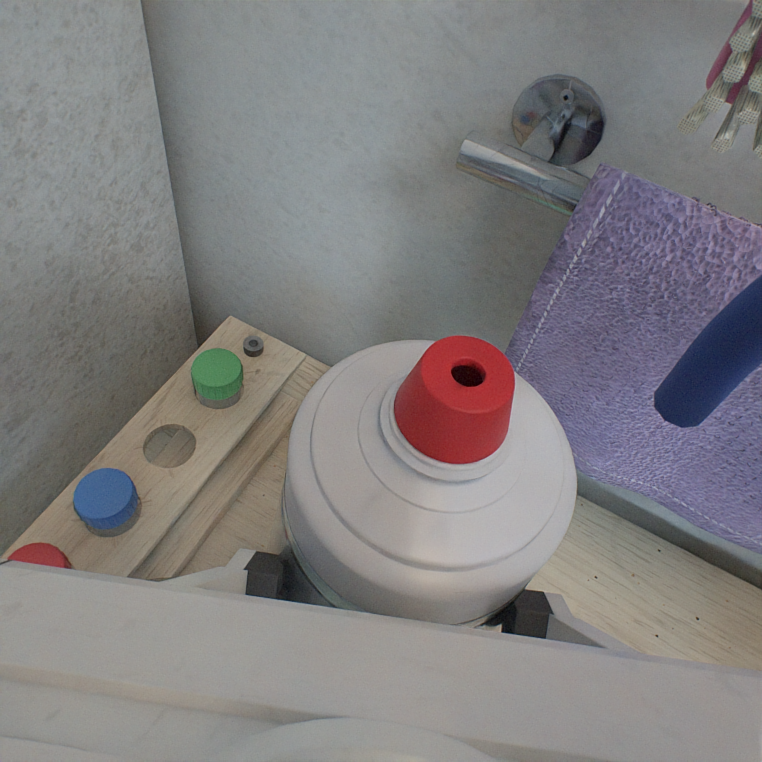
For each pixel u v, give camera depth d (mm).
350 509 141
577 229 242
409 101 307
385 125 323
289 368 386
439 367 130
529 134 285
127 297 427
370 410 151
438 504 140
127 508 305
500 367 132
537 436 155
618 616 389
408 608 145
